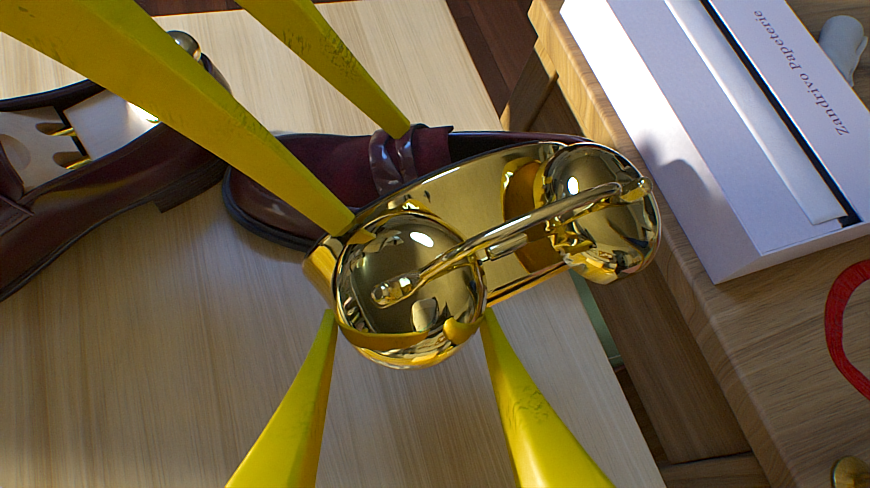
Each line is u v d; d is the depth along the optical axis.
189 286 0.381
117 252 0.381
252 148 0.164
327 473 0.349
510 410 0.141
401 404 0.376
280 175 0.169
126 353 0.355
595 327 0.797
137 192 0.351
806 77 0.464
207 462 0.338
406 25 0.523
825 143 0.435
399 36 0.516
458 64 0.516
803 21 0.583
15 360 0.341
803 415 0.388
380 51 0.503
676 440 0.507
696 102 0.425
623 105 0.464
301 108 0.460
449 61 0.515
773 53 0.469
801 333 0.416
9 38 0.434
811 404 0.393
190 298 0.378
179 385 0.353
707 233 0.413
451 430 0.375
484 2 1.617
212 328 0.372
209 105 0.156
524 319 0.420
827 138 0.438
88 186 0.329
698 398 0.469
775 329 0.413
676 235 0.432
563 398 0.400
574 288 0.440
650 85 0.431
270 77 0.467
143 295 0.372
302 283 0.398
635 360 0.538
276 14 0.219
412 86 0.494
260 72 0.467
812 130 0.438
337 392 0.371
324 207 0.175
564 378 0.407
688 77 0.436
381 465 0.357
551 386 0.402
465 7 1.593
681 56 0.444
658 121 0.432
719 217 0.400
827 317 0.427
